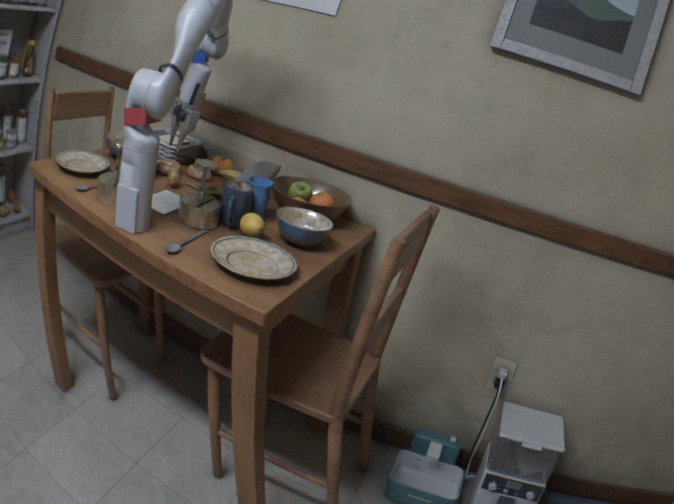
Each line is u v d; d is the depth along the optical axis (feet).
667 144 4.668
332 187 4.746
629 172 4.713
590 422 5.109
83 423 2.830
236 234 3.439
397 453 4.685
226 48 3.870
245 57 4.599
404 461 4.826
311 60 4.601
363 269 4.897
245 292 2.729
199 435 3.845
